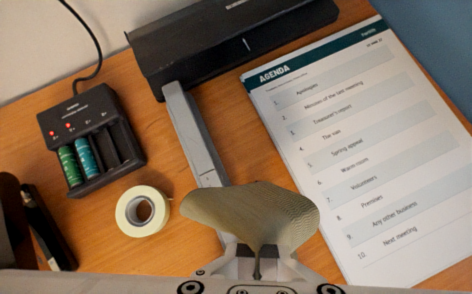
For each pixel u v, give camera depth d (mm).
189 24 260
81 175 275
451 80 334
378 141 291
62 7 270
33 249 233
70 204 288
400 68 313
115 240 277
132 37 271
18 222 238
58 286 74
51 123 282
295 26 321
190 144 264
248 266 111
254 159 294
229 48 316
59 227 282
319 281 90
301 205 179
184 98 273
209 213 135
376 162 285
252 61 327
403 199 274
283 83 313
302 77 314
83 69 358
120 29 329
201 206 139
